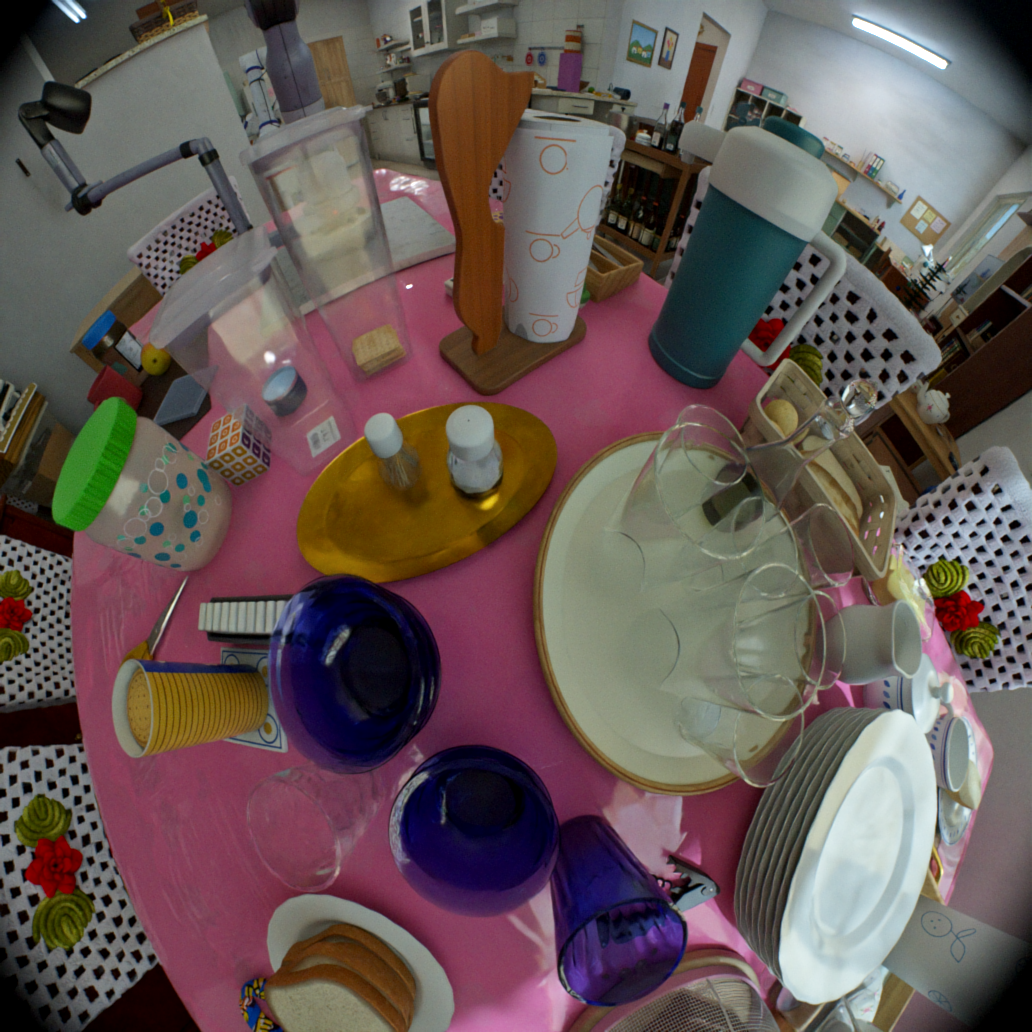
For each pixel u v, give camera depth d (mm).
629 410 326
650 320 386
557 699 199
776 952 77
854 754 122
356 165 3505
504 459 297
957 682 165
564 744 214
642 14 966
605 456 269
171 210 640
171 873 126
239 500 289
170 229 450
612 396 332
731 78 1703
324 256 437
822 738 156
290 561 265
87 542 255
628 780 176
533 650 241
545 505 285
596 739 198
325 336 382
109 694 188
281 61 132
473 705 226
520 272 270
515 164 178
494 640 244
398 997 95
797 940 74
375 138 3080
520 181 188
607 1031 86
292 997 72
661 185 1357
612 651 229
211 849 151
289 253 486
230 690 170
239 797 179
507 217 230
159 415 339
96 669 193
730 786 189
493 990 124
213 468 253
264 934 124
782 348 236
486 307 284
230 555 265
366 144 3402
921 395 567
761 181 130
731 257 196
